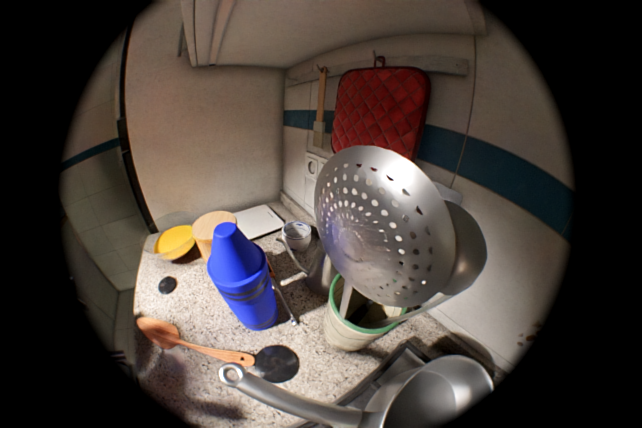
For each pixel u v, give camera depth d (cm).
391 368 19.2
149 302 23.1
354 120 27.7
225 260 17.3
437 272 5.7
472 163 16.5
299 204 62.6
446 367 12.3
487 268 15.8
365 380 17.8
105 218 56.2
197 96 36.8
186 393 9.9
